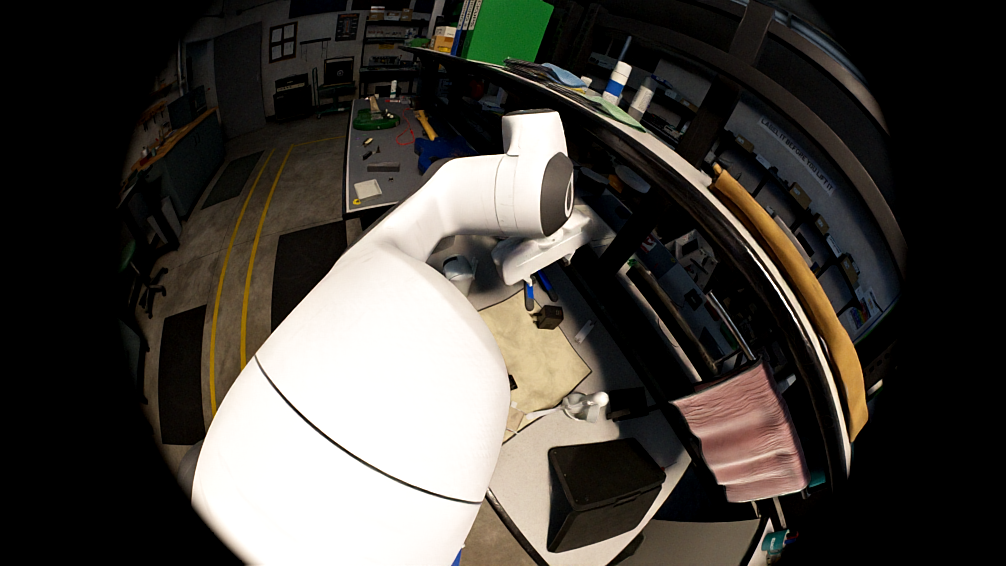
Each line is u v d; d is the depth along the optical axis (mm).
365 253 103
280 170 1776
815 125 132
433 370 58
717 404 213
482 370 71
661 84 2645
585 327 674
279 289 1092
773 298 144
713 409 218
